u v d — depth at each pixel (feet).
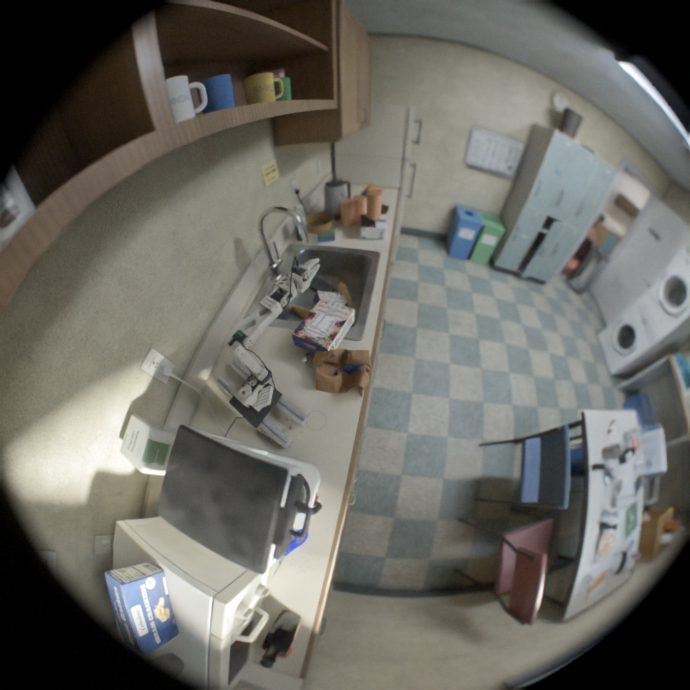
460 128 4.703
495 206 6.745
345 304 3.322
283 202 3.315
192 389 2.011
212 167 1.599
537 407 4.865
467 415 4.901
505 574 1.766
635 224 4.039
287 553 1.320
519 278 7.732
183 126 0.481
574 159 3.126
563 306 7.008
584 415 2.405
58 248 0.444
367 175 5.096
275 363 2.405
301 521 1.443
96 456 0.775
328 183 3.594
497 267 7.736
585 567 0.938
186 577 0.587
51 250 0.394
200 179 1.522
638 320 3.894
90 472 0.671
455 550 3.143
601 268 5.904
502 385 5.286
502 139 4.476
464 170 5.970
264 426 1.932
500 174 5.469
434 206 7.572
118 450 1.017
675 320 2.137
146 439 1.037
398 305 6.728
